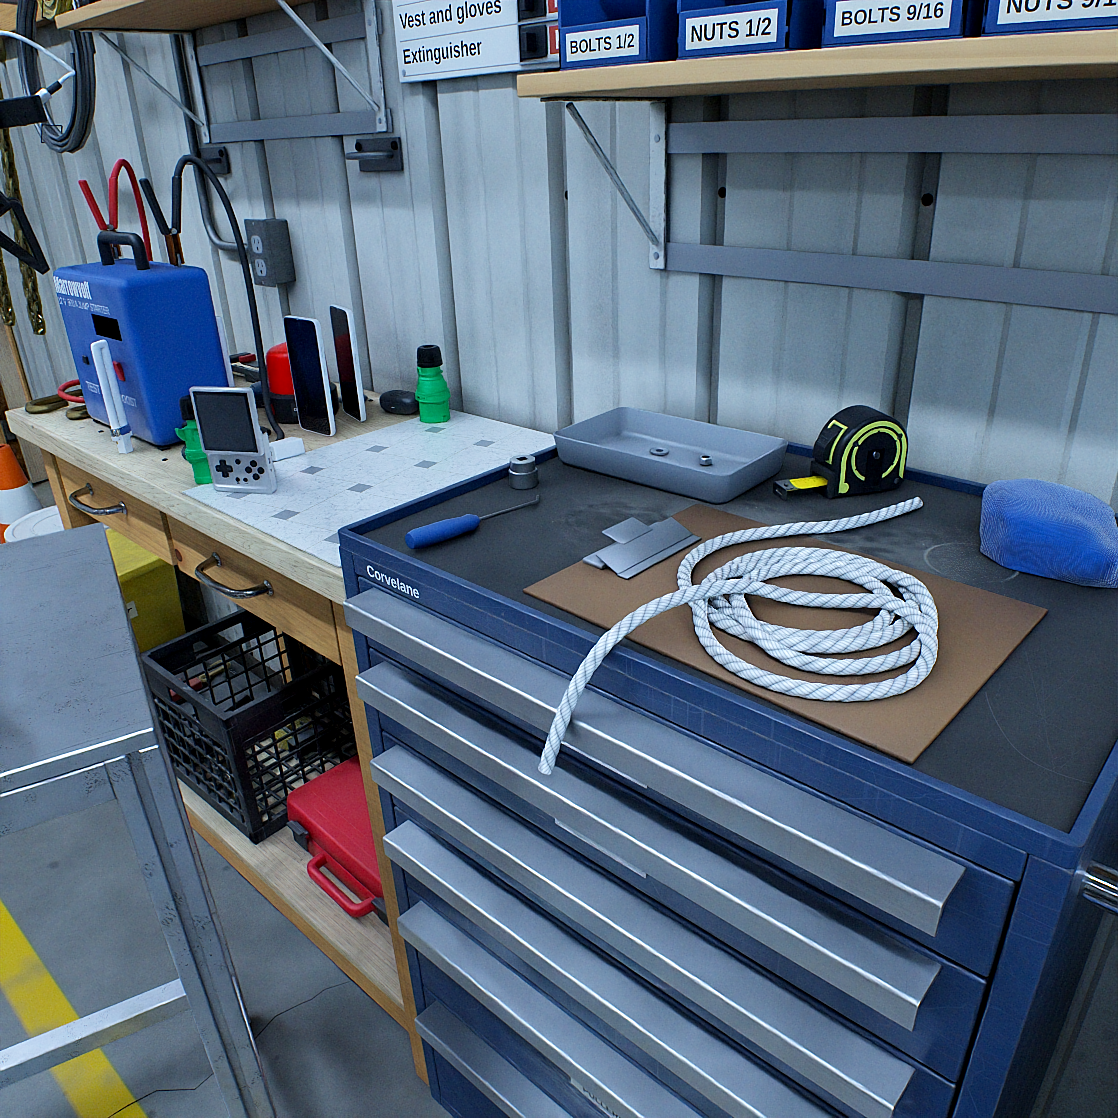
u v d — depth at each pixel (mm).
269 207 1538
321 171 1392
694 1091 726
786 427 992
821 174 864
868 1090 535
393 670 807
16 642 794
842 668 568
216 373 1271
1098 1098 1015
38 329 1995
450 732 722
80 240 2136
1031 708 540
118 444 1242
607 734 586
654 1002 706
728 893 559
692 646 613
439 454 1180
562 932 772
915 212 831
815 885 550
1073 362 771
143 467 1188
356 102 1281
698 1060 659
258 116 1475
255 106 1467
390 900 1155
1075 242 737
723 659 582
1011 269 774
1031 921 453
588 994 719
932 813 472
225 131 1527
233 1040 823
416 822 899
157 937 1583
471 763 714
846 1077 544
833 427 846
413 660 719
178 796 1186
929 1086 543
